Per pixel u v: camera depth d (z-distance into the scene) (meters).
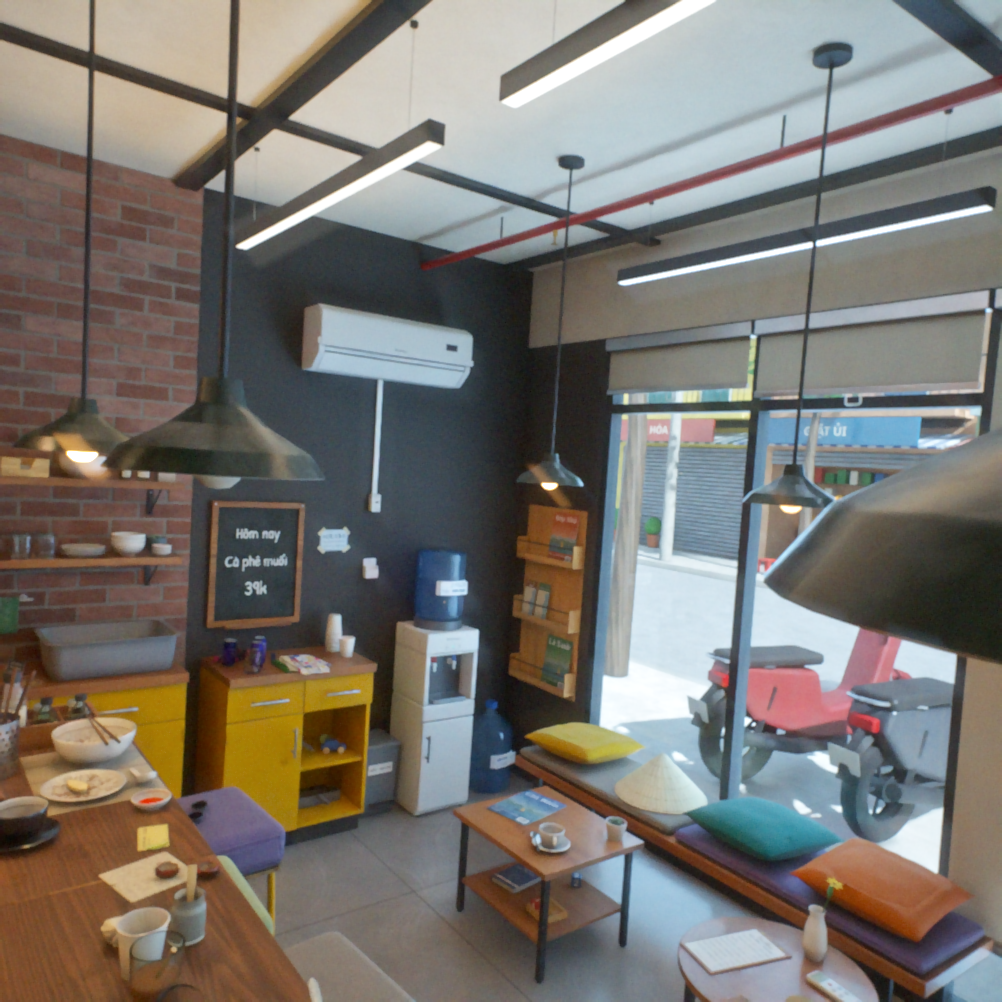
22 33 2.333
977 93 2.070
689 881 3.671
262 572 3.899
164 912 1.249
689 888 3.610
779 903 2.784
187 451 0.876
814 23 2.030
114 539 3.331
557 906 3.087
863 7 1.954
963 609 0.175
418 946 3.055
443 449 4.471
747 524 3.503
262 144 3.055
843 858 2.783
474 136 2.842
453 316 4.437
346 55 2.274
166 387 3.581
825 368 3.185
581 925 3.018
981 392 2.759
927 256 2.912
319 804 3.944
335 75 2.397
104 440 1.676
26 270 3.236
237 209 3.700
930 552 0.192
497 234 4.026
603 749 3.718
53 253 3.286
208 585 3.751
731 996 2.236
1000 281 2.719
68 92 2.730
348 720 4.042
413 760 4.141
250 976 1.225
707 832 3.173
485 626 4.751
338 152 3.080
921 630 0.179
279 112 2.685
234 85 0.959
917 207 2.481
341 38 2.189
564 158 2.958
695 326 3.756
